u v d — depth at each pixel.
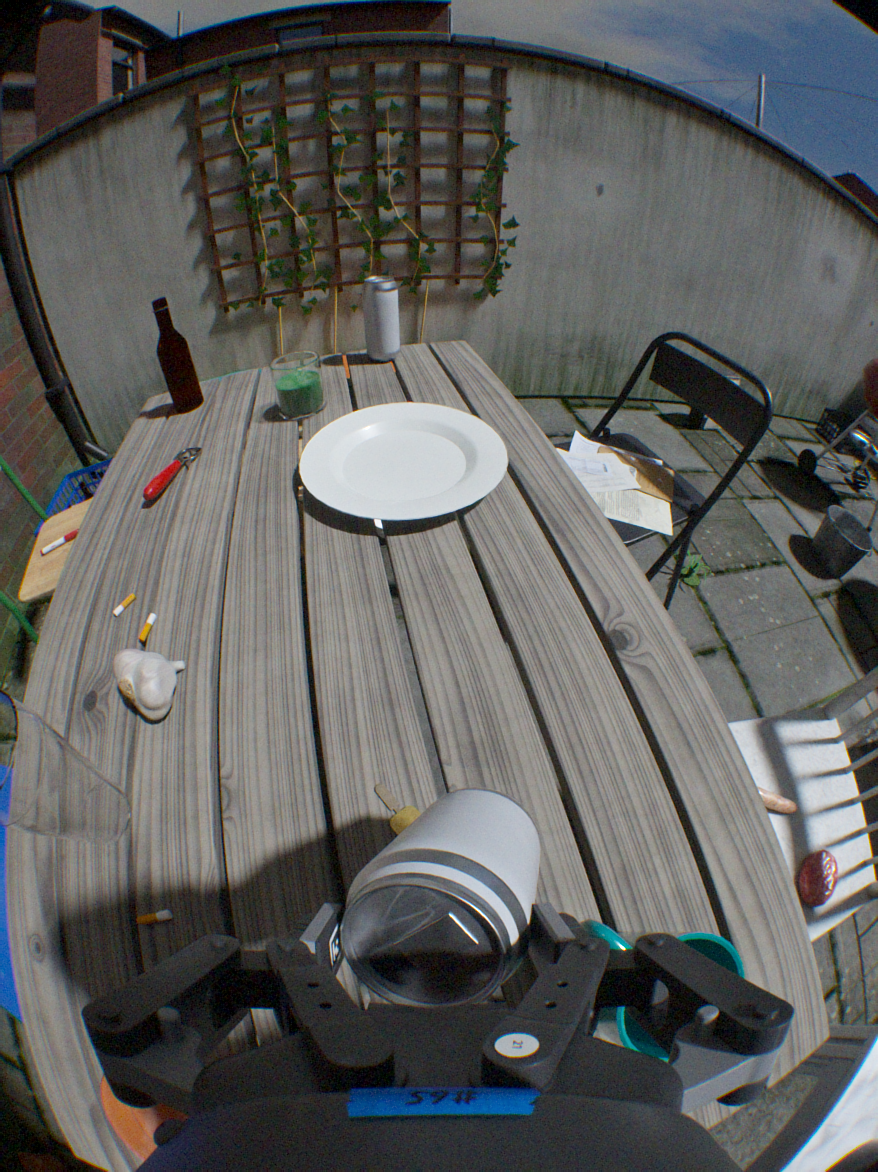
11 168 0.469
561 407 2.106
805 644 1.206
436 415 0.596
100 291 1.220
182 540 0.472
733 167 1.052
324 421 0.629
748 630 1.250
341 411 0.648
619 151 1.100
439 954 0.106
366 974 0.111
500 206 1.329
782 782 0.524
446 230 1.414
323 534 0.473
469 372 0.742
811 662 1.160
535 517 0.511
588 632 0.395
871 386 1.279
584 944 0.089
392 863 0.125
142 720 0.331
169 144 0.818
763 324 1.799
